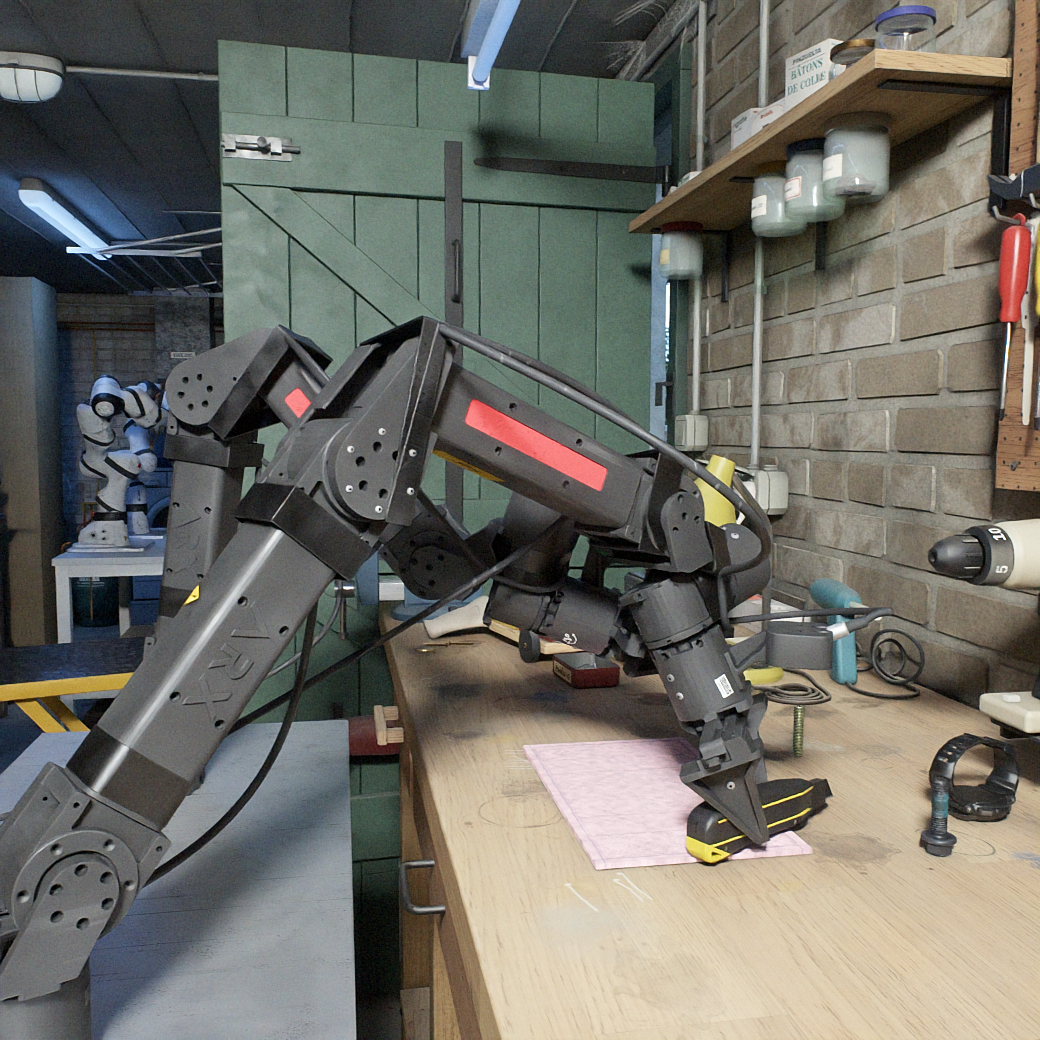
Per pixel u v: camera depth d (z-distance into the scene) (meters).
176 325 6.652
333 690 2.136
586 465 0.697
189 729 0.544
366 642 2.125
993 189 1.061
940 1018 0.561
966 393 1.234
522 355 0.629
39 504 4.862
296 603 0.575
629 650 0.821
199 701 0.545
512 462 0.659
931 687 1.314
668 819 0.836
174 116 3.057
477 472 0.689
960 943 0.644
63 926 0.499
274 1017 0.584
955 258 1.247
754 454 1.799
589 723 1.132
